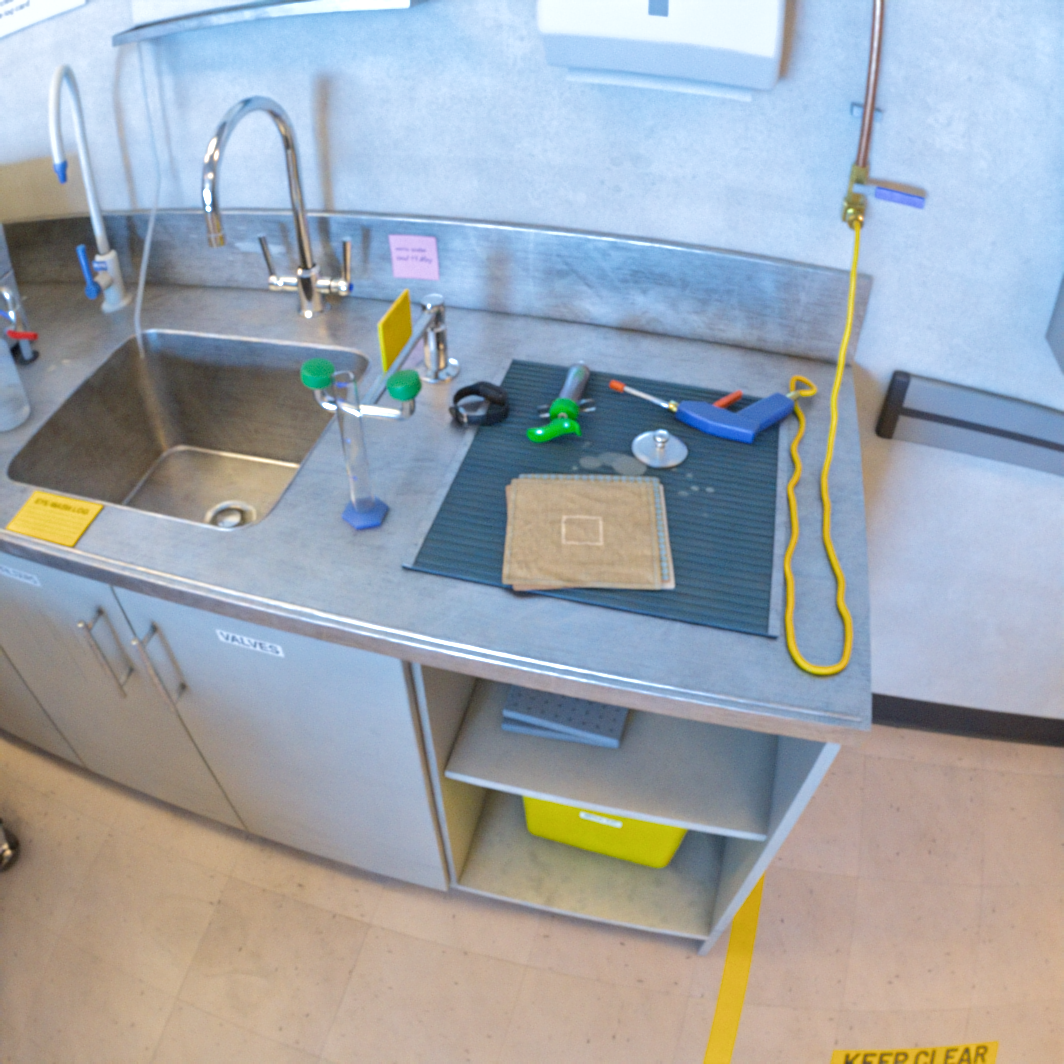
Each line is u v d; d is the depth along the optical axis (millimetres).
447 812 1214
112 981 1309
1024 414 1136
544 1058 1257
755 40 807
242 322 1295
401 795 1143
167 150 1239
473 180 1167
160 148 1238
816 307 1136
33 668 1263
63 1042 1169
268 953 1398
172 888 1485
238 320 1300
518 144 1110
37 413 1136
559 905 1374
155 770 1393
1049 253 966
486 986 1366
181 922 1430
